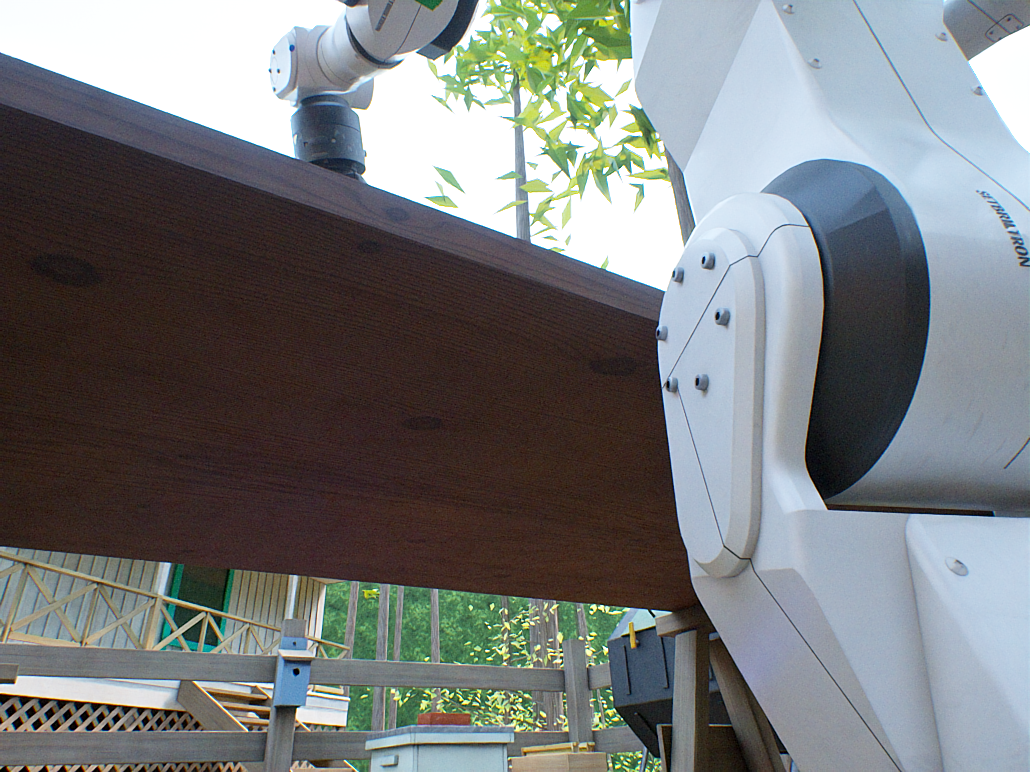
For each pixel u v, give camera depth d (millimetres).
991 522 233
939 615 211
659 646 2220
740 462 243
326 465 672
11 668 1619
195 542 870
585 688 3773
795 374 234
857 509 834
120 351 487
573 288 448
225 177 353
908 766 204
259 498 743
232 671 3069
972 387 229
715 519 254
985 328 226
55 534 827
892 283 224
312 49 760
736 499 243
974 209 241
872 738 213
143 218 374
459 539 891
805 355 234
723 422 253
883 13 348
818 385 239
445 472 696
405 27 638
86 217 372
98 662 2846
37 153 334
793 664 240
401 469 686
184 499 739
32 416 567
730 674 1273
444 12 637
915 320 221
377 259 409
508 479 717
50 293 428
